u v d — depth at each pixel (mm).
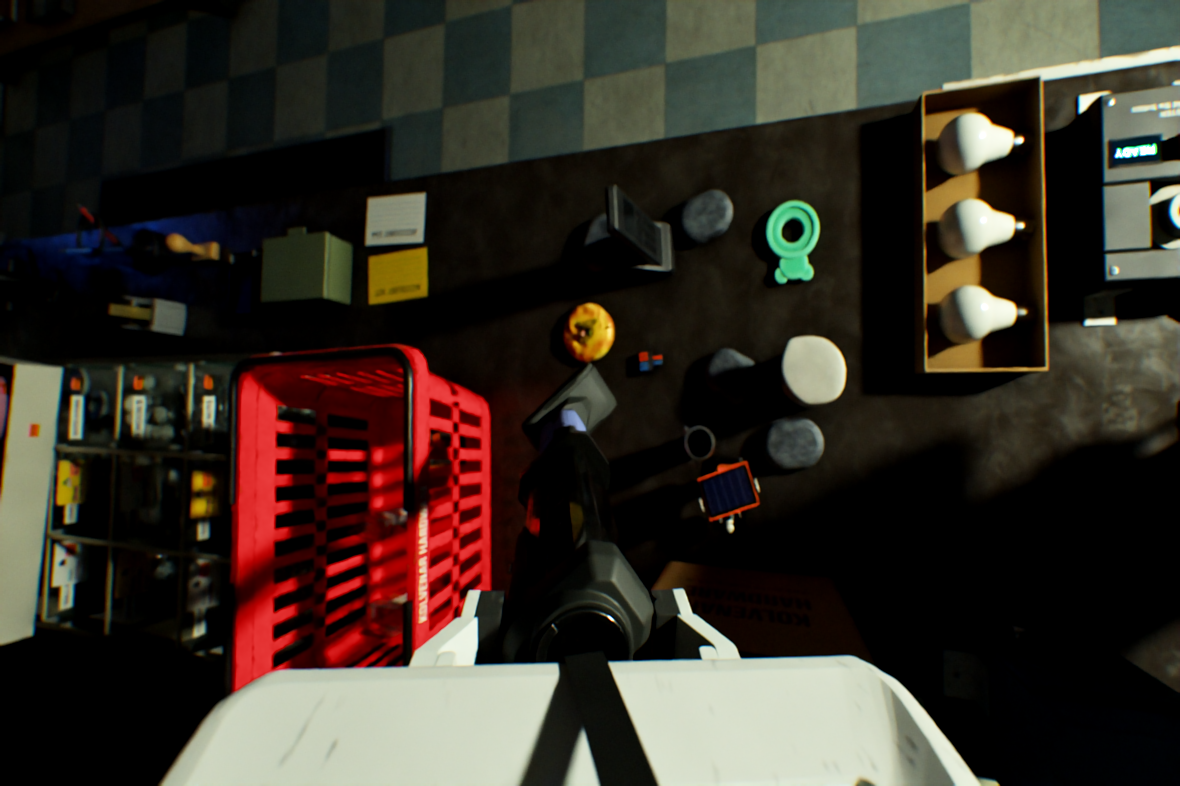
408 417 549
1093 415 557
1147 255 500
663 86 1618
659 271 683
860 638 449
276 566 672
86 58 2536
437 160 1869
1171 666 529
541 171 776
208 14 2278
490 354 789
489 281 795
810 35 1488
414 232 840
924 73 1393
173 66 2335
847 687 143
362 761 113
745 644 433
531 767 115
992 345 585
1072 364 565
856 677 147
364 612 841
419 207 839
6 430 879
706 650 165
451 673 138
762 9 1533
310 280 830
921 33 1399
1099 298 558
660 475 700
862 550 621
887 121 632
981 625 580
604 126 1674
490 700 131
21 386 872
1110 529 549
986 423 587
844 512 628
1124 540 545
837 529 630
